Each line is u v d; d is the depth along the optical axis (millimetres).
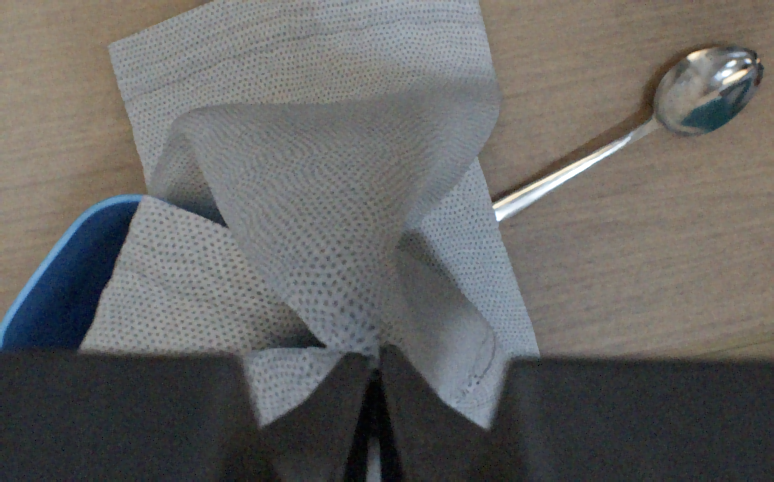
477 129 291
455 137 261
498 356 283
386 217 180
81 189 326
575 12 343
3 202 323
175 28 322
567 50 344
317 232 170
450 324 230
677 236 356
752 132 356
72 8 320
